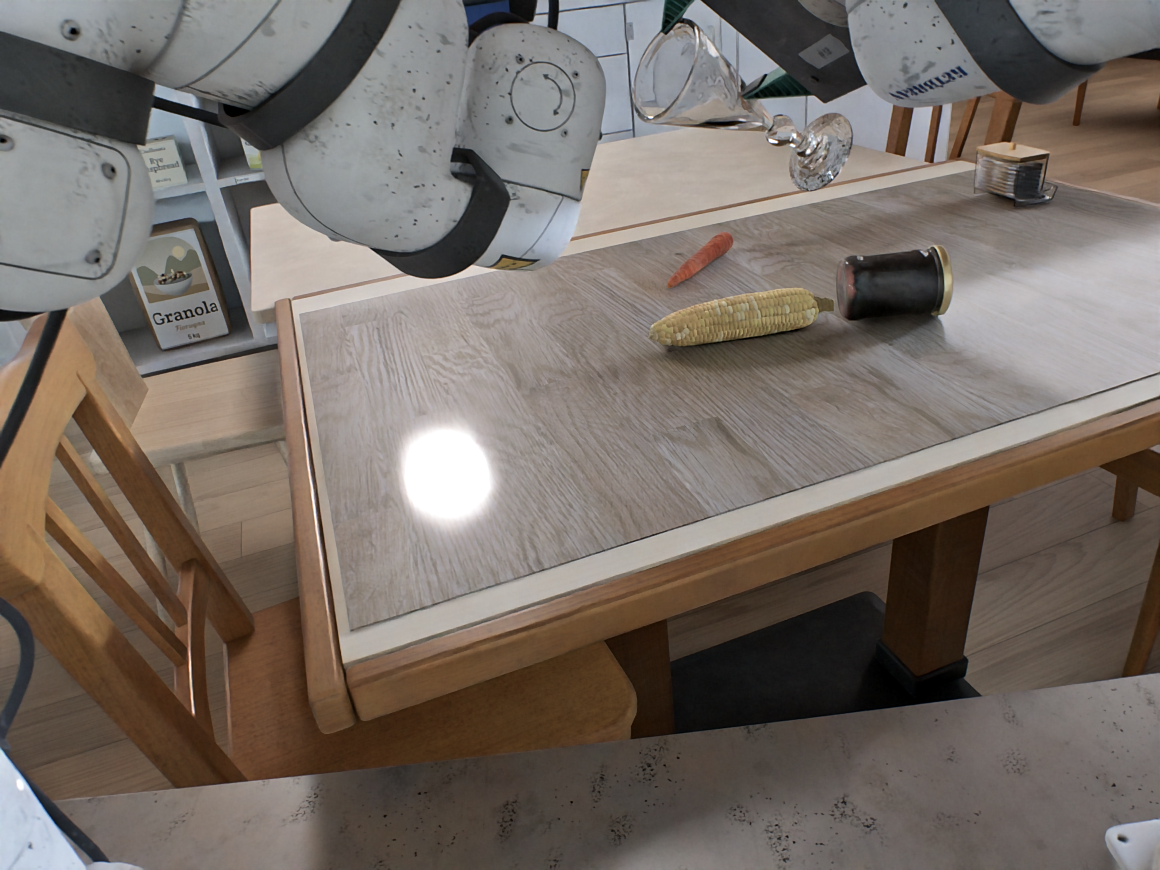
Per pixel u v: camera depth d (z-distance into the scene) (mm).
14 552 527
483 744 831
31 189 244
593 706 859
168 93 2752
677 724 1364
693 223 1263
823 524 592
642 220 1351
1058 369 748
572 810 495
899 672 1377
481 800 507
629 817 487
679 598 564
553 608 544
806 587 1642
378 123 329
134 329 3039
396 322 1022
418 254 379
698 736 532
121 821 518
